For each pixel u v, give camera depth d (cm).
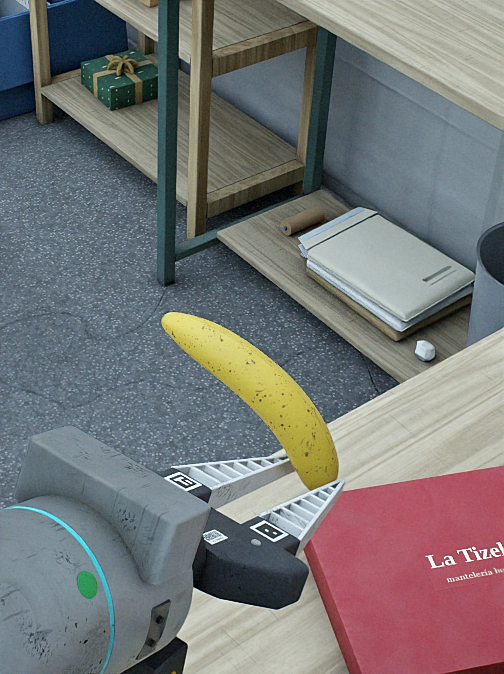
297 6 198.6
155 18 279.1
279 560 67.8
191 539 59.0
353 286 259.9
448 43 188.7
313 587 111.0
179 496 59.5
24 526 55.3
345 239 270.9
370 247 269.2
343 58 297.4
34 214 302.9
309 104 294.4
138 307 276.9
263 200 313.5
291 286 269.8
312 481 82.7
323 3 197.3
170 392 255.7
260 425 249.6
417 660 101.7
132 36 371.0
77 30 333.9
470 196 280.3
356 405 255.8
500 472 119.1
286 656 105.1
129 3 284.4
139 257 291.6
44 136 331.6
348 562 109.3
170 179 264.9
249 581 66.8
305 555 113.8
